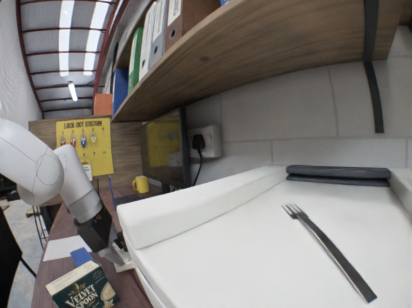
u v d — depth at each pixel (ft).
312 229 0.406
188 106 2.453
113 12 15.987
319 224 0.454
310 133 1.236
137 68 1.670
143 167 3.003
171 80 1.378
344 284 0.185
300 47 0.811
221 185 0.761
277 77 1.376
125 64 2.662
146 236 0.418
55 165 0.495
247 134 1.734
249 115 1.683
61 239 1.037
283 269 0.296
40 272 0.498
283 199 0.749
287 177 1.093
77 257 0.758
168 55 0.930
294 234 0.435
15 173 0.280
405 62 0.437
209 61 1.080
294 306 0.184
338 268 0.237
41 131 2.052
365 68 0.743
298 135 1.322
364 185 0.681
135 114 2.578
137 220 0.412
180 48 0.856
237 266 0.336
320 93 1.107
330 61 0.910
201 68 1.195
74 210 0.698
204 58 1.027
